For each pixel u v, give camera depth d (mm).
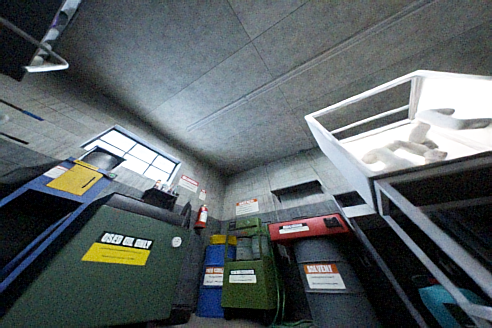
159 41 1742
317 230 1453
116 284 952
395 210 1018
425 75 1087
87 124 1854
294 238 1532
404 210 606
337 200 2044
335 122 2584
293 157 3119
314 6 1514
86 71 1995
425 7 1512
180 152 2948
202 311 1494
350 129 2697
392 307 1226
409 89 2142
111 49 1806
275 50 1800
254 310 1649
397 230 941
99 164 1415
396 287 967
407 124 1495
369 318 1012
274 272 1557
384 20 1534
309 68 1876
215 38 1717
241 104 2257
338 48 1740
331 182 2290
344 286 1142
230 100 2292
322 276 1219
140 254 1131
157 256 1213
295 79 2051
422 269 1289
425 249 1359
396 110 1416
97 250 965
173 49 1800
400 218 1384
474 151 1075
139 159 2288
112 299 906
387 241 1520
